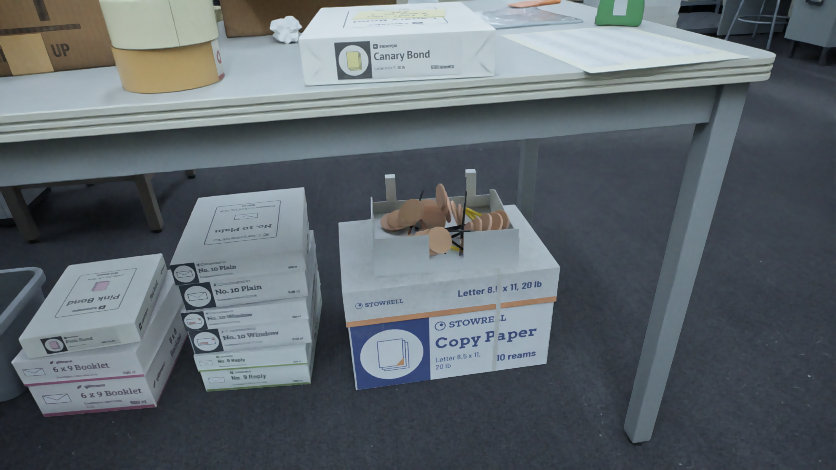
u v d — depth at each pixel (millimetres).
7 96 601
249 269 1058
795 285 1462
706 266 1557
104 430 1107
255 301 1100
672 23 3199
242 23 900
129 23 548
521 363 1218
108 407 1145
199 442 1072
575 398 1138
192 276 1044
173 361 1261
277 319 1115
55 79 670
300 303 1102
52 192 2193
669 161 2253
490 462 1009
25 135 549
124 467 1027
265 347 1153
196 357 1137
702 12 5399
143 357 1107
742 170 2146
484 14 1054
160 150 609
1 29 667
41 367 1073
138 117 559
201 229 1146
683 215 786
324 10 777
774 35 4615
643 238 1708
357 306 1063
